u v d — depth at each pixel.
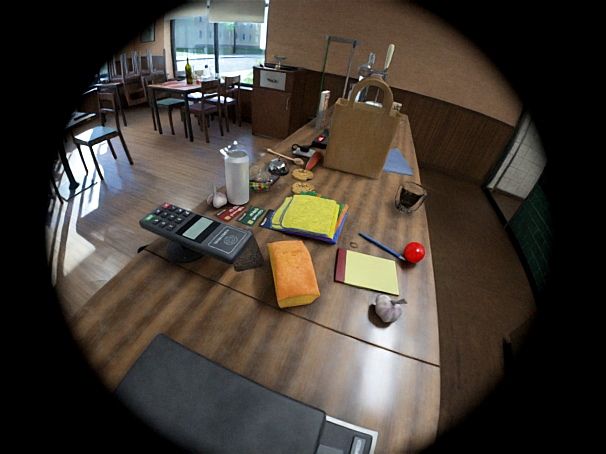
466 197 2.985
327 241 0.604
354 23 2.681
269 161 0.937
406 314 0.470
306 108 3.625
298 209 0.643
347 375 0.366
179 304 0.422
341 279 0.511
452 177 3.454
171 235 0.447
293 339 0.403
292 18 2.864
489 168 3.167
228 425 0.208
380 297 0.457
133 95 4.363
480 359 1.272
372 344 0.414
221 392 0.232
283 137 3.485
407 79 2.896
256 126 3.521
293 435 0.209
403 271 0.564
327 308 0.460
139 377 0.226
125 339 0.353
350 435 0.254
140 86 4.365
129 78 3.092
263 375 0.351
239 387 0.239
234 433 0.203
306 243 0.596
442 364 1.243
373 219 0.718
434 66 2.676
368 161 0.899
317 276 0.519
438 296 1.637
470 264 1.950
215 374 0.246
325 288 0.497
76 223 1.700
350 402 0.333
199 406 0.217
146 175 2.381
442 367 1.229
